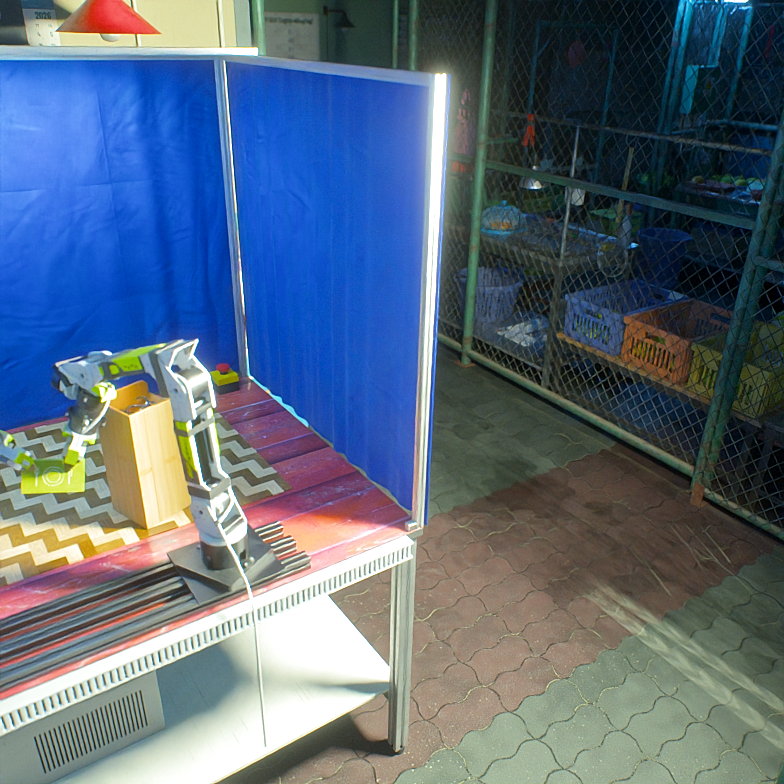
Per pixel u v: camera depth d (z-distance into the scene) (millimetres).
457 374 4289
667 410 3945
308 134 1711
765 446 2997
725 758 2052
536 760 2031
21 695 1249
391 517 1724
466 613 2536
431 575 2707
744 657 2388
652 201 3105
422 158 1377
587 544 2894
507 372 4102
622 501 3167
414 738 2084
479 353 4318
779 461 3499
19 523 1663
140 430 1555
